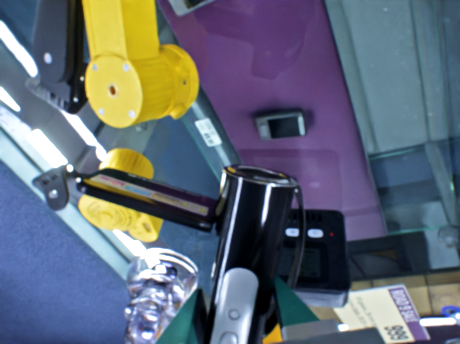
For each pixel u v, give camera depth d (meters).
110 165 0.363
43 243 2.362
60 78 0.277
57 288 2.733
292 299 0.196
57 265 2.518
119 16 0.236
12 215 2.207
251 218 0.189
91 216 0.356
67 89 0.289
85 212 0.355
